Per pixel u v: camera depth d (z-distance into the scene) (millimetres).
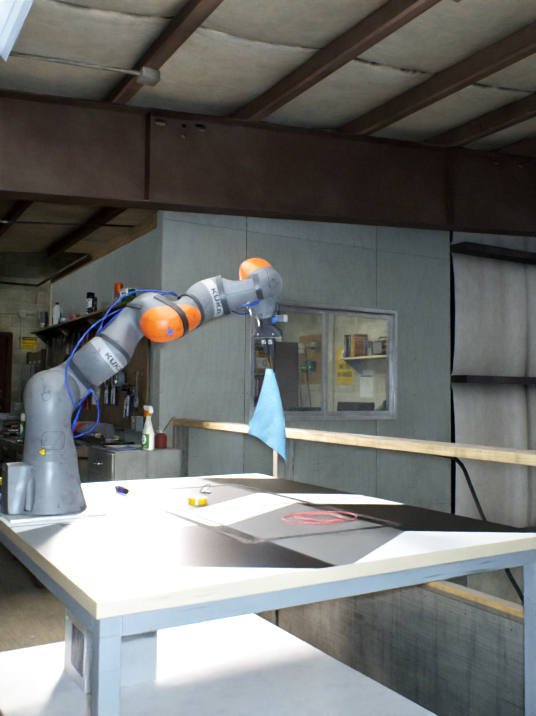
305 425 5289
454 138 5899
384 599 2822
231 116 5238
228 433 4955
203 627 3024
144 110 4471
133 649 2434
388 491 5671
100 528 1964
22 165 4139
